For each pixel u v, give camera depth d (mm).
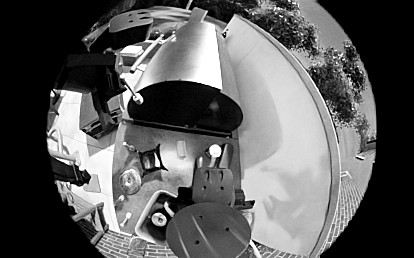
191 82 209
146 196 302
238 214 62
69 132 420
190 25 410
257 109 500
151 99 252
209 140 519
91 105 523
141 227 172
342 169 1473
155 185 338
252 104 538
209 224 54
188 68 218
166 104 282
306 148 246
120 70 1020
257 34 484
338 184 94
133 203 261
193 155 457
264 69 458
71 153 394
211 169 112
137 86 226
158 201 315
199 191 103
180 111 325
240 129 611
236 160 550
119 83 86
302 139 266
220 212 66
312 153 221
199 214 64
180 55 239
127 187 259
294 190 246
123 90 138
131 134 356
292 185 261
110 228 384
